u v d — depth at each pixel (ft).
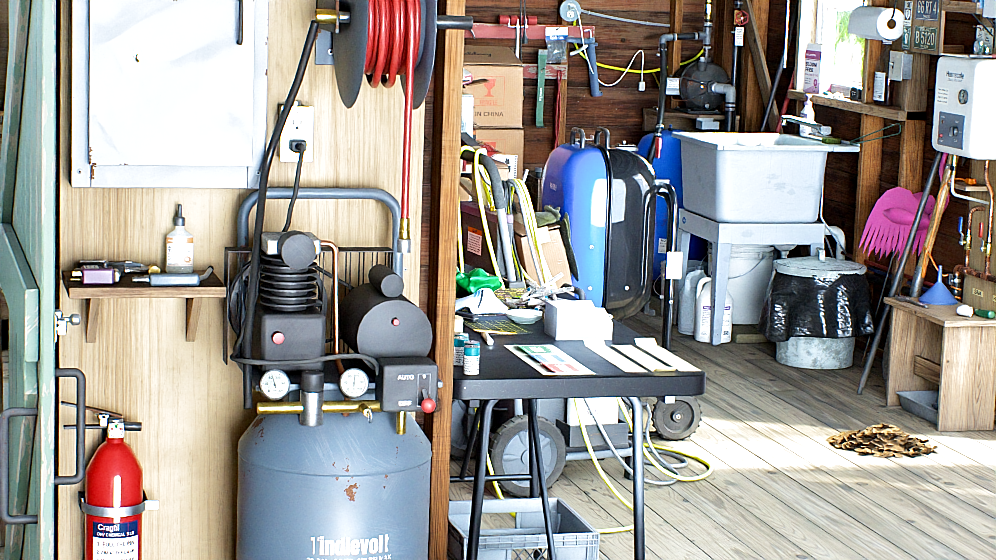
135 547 13.464
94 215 13.435
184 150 13.108
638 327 31.018
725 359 28.818
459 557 16.586
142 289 12.924
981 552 19.908
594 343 16.235
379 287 12.840
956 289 26.597
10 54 11.683
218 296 13.047
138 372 13.661
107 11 12.862
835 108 31.445
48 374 10.602
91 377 13.591
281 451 12.626
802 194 29.726
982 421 25.021
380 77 12.870
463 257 21.847
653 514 20.818
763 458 23.274
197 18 13.002
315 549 12.602
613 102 35.177
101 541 13.377
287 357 12.770
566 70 34.519
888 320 29.735
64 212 13.385
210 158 13.156
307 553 12.615
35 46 10.808
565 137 35.068
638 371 15.286
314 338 12.793
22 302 10.827
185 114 13.075
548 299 17.693
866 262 30.021
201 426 13.819
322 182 13.765
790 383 27.379
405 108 12.786
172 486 13.833
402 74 13.426
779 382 27.410
